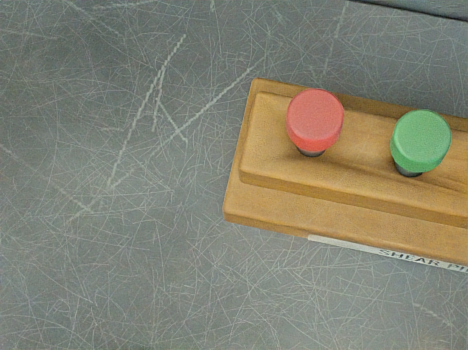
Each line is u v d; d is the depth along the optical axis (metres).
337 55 0.610
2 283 0.585
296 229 0.569
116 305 0.581
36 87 0.609
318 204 0.567
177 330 0.577
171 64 0.611
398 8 0.625
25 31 0.617
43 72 0.611
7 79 0.610
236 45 0.612
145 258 0.586
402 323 0.576
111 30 0.616
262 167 0.545
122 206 0.593
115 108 0.605
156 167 0.597
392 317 0.576
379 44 0.611
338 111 0.507
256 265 0.584
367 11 0.615
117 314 0.580
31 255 0.588
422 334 0.574
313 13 0.616
